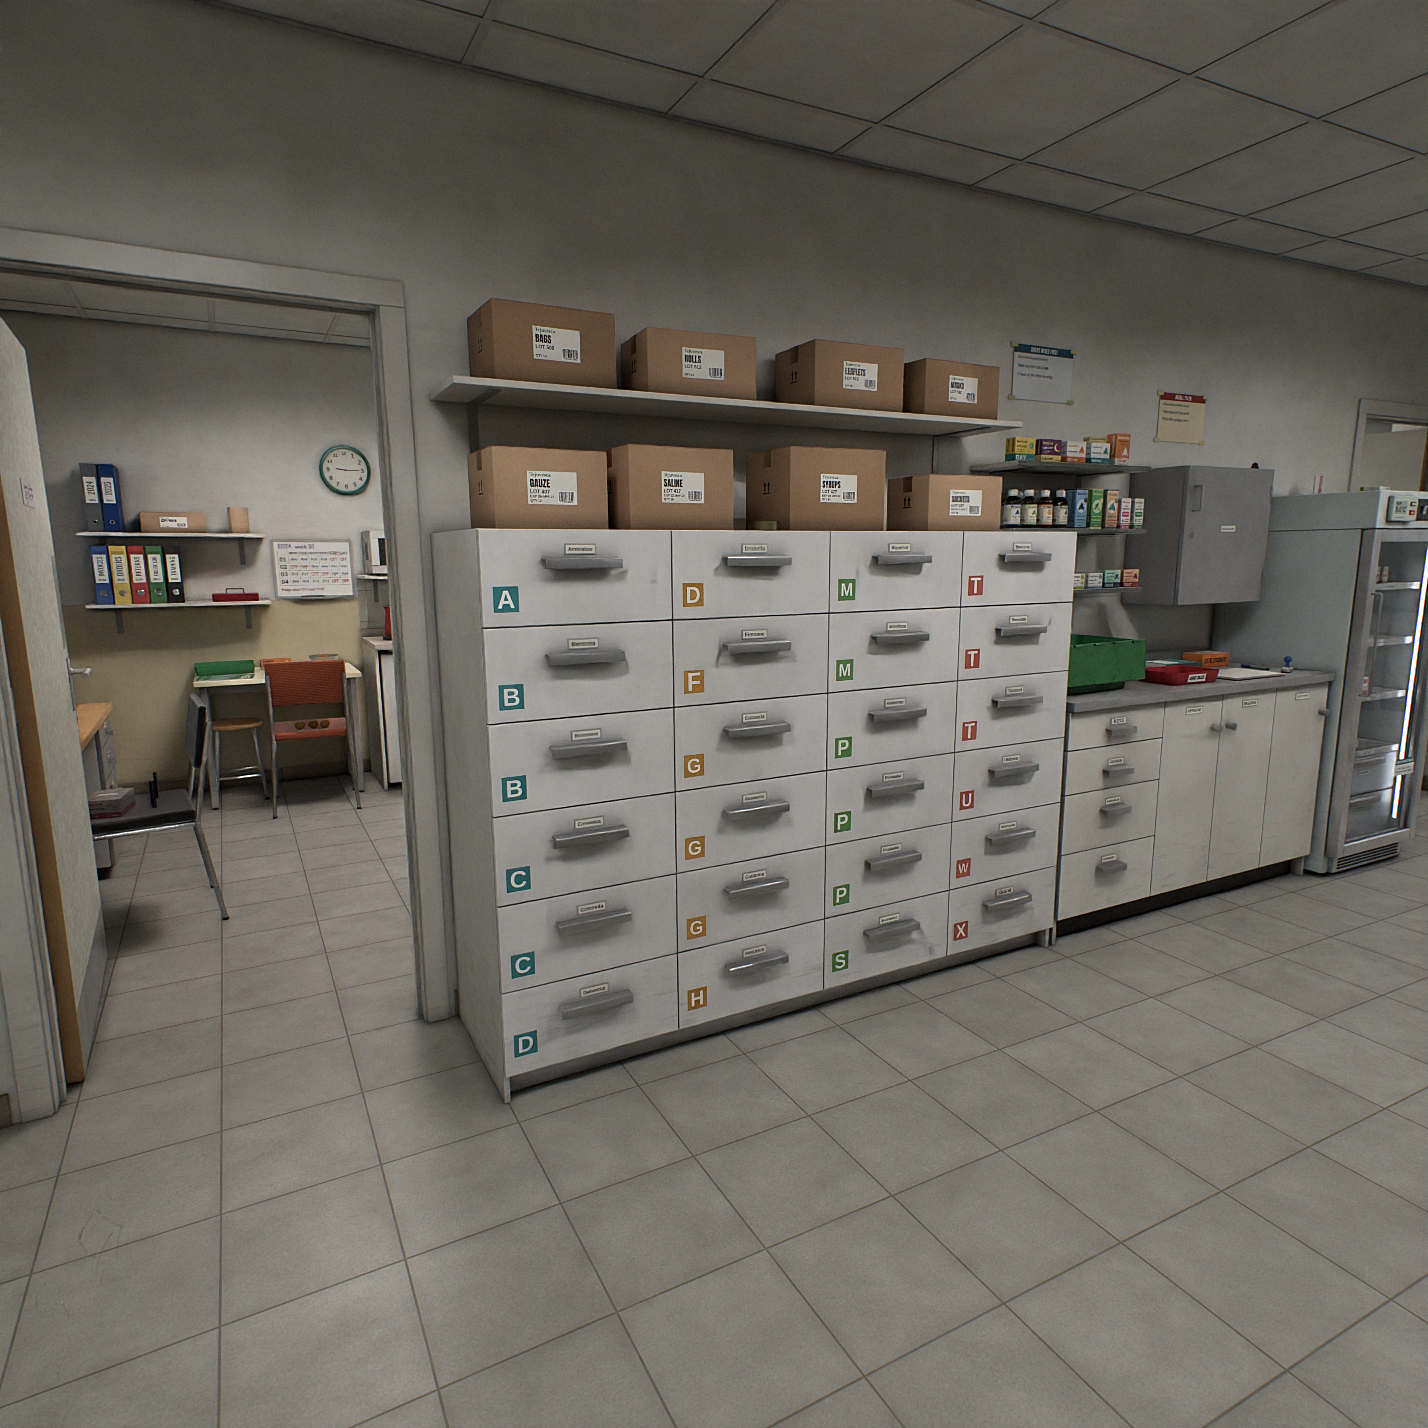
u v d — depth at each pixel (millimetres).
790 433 3096
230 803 5325
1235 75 2554
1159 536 3805
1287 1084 2461
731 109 2694
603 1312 1736
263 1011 2889
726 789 2543
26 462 2678
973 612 2874
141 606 5107
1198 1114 2330
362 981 3082
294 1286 1808
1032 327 3526
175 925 3571
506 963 2313
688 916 2547
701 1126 2286
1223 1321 1715
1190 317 3927
